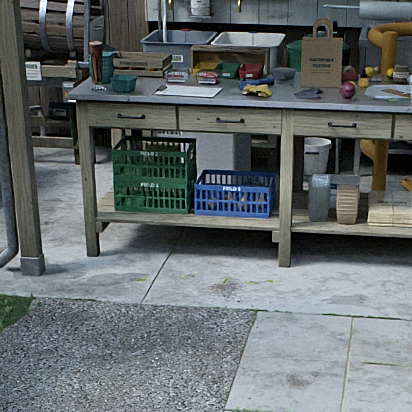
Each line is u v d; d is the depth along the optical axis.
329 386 4.351
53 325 4.868
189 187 5.650
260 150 7.081
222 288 5.287
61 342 4.704
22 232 5.304
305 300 5.161
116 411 4.143
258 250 5.783
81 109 5.290
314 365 4.524
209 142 6.592
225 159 6.613
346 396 4.274
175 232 6.034
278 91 5.323
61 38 6.942
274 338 4.764
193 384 4.355
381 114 5.105
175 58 6.901
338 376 4.433
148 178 5.561
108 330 4.824
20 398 4.231
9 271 5.465
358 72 7.411
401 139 5.153
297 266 5.572
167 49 6.880
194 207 5.743
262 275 5.452
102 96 5.212
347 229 5.444
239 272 5.486
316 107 5.103
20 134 5.062
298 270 5.521
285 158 5.274
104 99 5.218
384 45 5.821
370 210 5.502
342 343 4.725
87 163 5.420
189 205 5.675
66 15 6.856
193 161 5.700
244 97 5.191
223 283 5.344
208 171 5.805
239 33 7.246
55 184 6.846
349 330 4.851
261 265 5.580
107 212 5.666
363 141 6.359
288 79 5.593
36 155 7.466
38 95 7.784
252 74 5.566
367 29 7.005
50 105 7.473
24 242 5.329
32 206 5.231
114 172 5.567
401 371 4.481
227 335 4.789
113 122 5.295
